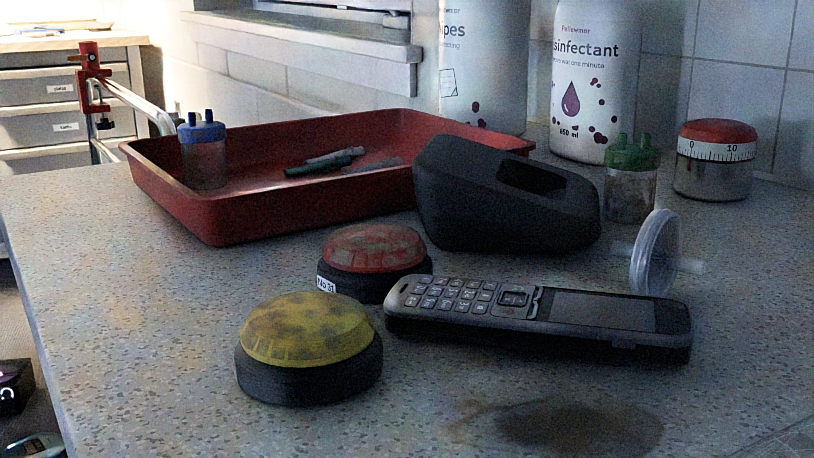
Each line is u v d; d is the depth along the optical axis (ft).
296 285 1.573
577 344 1.220
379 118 2.727
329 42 4.543
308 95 5.231
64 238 1.861
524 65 2.841
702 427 1.078
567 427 1.078
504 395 1.163
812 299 1.483
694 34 2.447
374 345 1.207
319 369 1.131
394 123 2.763
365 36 4.413
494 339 1.259
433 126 2.605
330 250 1.508
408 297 1.320
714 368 1.234
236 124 6.681
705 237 1.823
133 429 1.087
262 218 1.802
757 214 1.986
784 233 1.845
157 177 1.922
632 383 1.193
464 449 1.034
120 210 2.073
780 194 2.155
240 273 1.637
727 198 2.074
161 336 1.361
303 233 1.879
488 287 1.359
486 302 1.302
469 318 1.256
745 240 1.801
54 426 6.333
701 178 2.078
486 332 1.256
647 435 1.061
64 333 1.376
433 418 1.106
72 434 1.079
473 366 1.248
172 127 3.977
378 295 1.464
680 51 2.505
